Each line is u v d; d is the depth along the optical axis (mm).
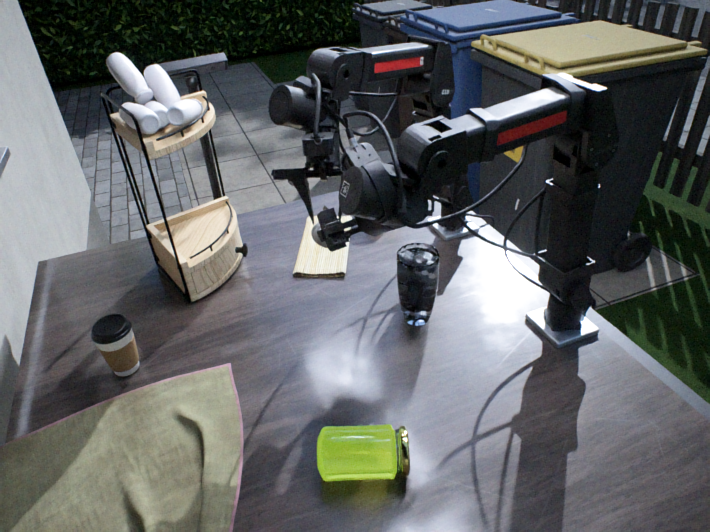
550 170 2031
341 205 671
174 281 1172
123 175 3750
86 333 1044
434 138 639
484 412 833
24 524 723
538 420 815
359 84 867
